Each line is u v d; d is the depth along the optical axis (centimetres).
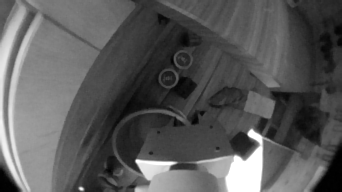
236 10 8.3
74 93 10.3
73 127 15.0
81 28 7.4
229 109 44.1
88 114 18.9
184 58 45.7
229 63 48.1
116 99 31.3
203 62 48.2
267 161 104.2
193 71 47.5
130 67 27.9
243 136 36.5
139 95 45.7
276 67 7.3
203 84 46.4
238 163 110.2
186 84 41.4
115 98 29.7
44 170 5.3
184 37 50.4
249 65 8.5
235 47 7.9
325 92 34.1
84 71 10.5
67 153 14.9
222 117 43.5
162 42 40.5
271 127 103.3
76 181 27.0
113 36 14.9
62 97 8.5
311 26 146.3
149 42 30.0
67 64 7.8
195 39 44.0
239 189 94.8
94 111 21.0
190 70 47.6
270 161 103.1
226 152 8.9
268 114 34.5
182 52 46.2
